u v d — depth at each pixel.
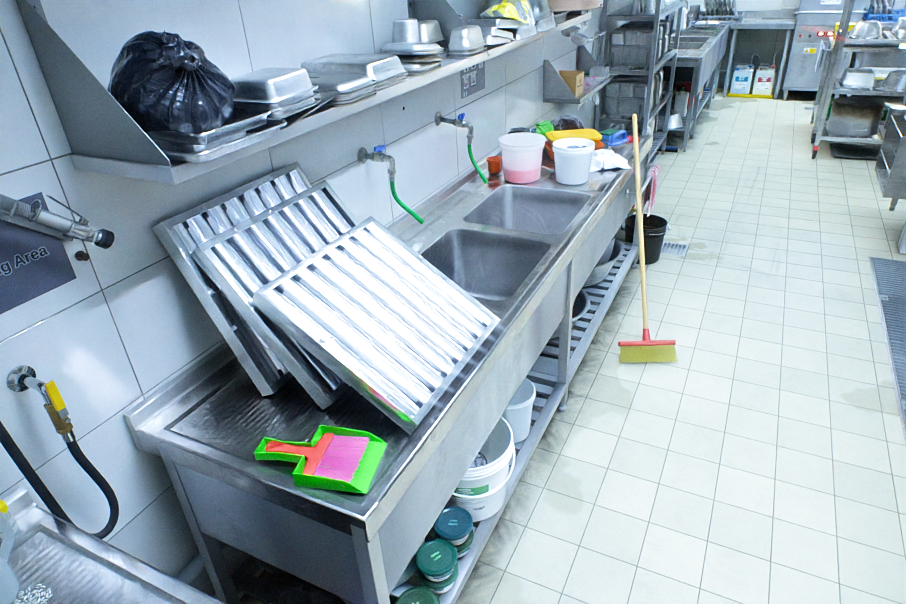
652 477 2.375
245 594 2.030
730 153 5.887
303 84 1.375
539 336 2.170
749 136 6.355
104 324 1.381
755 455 2.449
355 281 1.611
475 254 2.496
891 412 2.627
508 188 2.909
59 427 1.237
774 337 3.160
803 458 2.422
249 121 1.237
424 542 1.928
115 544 1.517
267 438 1.382
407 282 1.701
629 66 4.775
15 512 1.251
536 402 2.552
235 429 1.466
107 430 1.438
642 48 4.653
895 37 5.055
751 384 2.838
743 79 7.826
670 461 2.443
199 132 1.200
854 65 7.733
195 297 1.602
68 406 1.339
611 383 2.896
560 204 2.832
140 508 1.566
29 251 1.204
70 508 1.388
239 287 1.449
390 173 2.121
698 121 6.981
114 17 1.272
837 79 5.714
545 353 2.875
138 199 1.400
